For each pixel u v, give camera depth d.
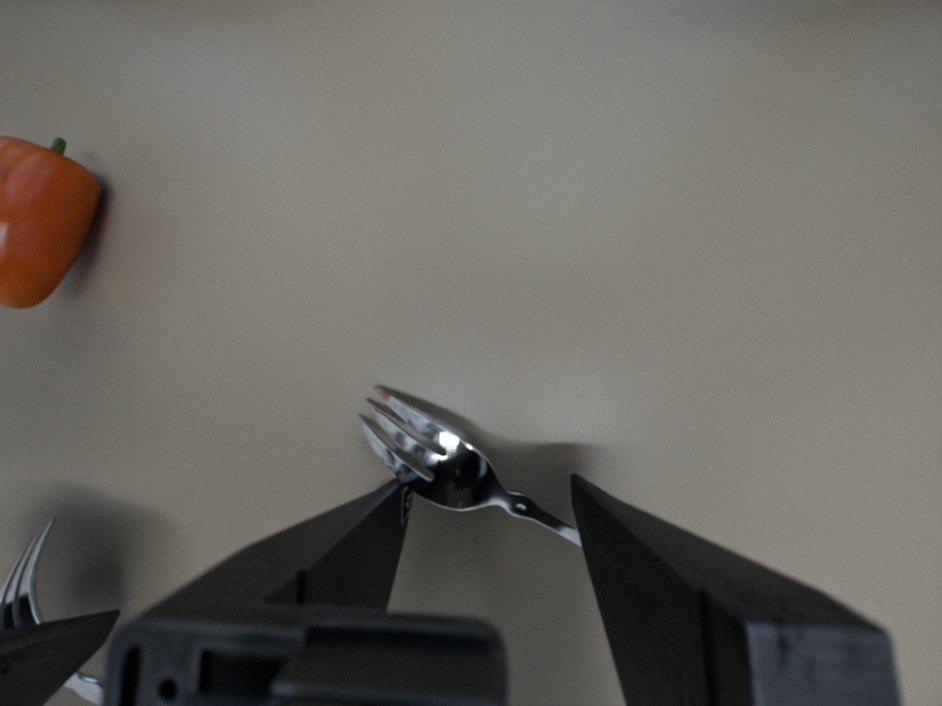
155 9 0.167
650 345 0.124
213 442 0.139
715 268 0.125
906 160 0.121
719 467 0.118
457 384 0.131
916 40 0.125
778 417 0.117
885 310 0.117
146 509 0.139
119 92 0.164
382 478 0.130
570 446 0.124
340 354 0.137
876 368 0.115
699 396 0.121
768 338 0.120
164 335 0.147
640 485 0.120
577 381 0.126
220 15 0.162
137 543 0.138
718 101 0.131
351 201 0.144
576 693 0.115
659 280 0.126
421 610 0.124
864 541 0.110
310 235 0.144
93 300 0.153
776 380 0.118
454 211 0.138
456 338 0.133
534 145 0.137
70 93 0.167
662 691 0.060
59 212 0.136
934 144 0.121
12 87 0.172
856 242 0.120
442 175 0.140
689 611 0.053
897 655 0.106
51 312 0.155
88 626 0.119
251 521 0.134
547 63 0.141
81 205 0.143
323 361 0.138
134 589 0.136
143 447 0.143
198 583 0.052
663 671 0.060
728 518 0.116
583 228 0.132
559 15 0.142
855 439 0.114
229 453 0.138
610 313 0.127
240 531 0.134
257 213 0.148
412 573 0.125
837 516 0.112
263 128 0.152
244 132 0.153
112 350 0.149
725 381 0.120
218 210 0.151
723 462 0.118
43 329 0.154
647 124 0.133
